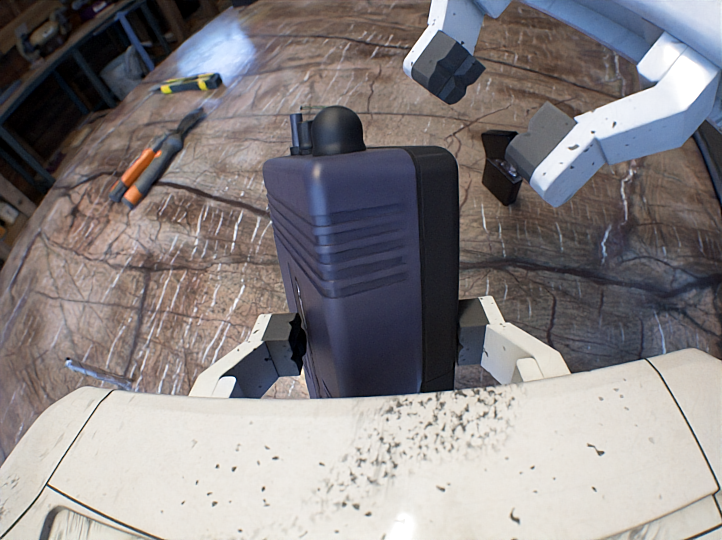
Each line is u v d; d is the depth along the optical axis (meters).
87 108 2.019
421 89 0.389
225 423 0.068
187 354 0.271
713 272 0.216
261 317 0.118
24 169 1.694
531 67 0.389
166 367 0.268
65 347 0.299
